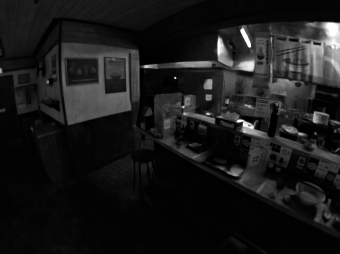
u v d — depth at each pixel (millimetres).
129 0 1403
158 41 2328
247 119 5331
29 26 1360
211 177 1518
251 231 1172
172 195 2004
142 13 1811
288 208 617
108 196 1918
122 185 2174
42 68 2323
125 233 1380
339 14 487
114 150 2832
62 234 1205
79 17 1623
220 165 1088
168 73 4261
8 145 2843
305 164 812
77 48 1848
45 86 2478
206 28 1615
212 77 3555
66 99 1902
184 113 1875
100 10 1552
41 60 2480
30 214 1313
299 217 557
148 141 3845
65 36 1641
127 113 2948
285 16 898
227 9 1255
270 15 972
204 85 3730
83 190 1972
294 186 773
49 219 1345
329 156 709
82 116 2172
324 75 1336
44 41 2129
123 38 2470
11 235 910
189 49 3016
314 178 716
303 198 578
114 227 1440
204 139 1430
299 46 1446
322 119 1642
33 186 1831
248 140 1177
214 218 940
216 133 1450
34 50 2552
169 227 1490
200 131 1591
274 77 1792
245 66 4178
